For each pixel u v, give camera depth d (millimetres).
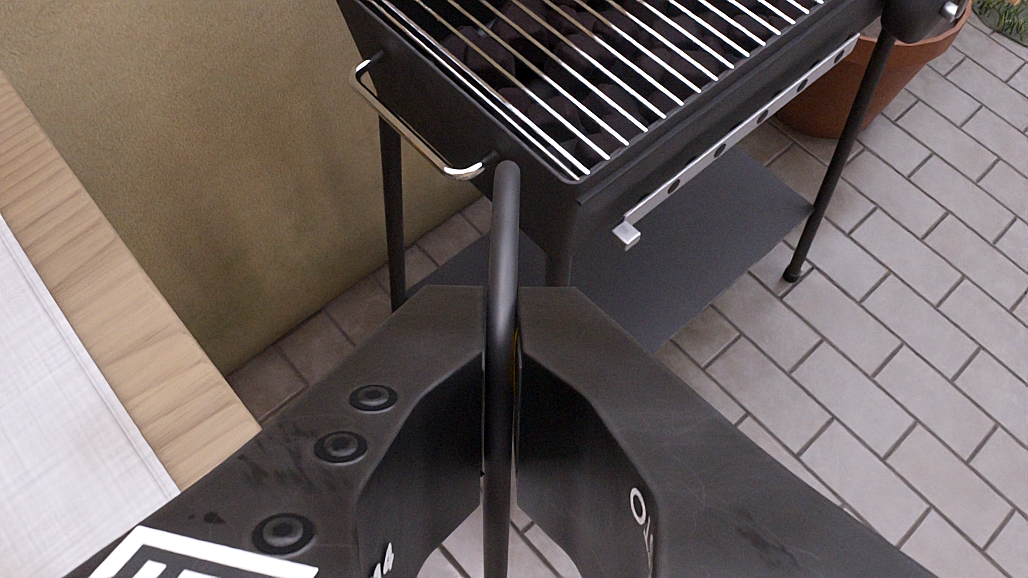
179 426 431
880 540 73
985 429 1266
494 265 121
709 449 86
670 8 777
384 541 87
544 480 107
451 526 109
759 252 1187
